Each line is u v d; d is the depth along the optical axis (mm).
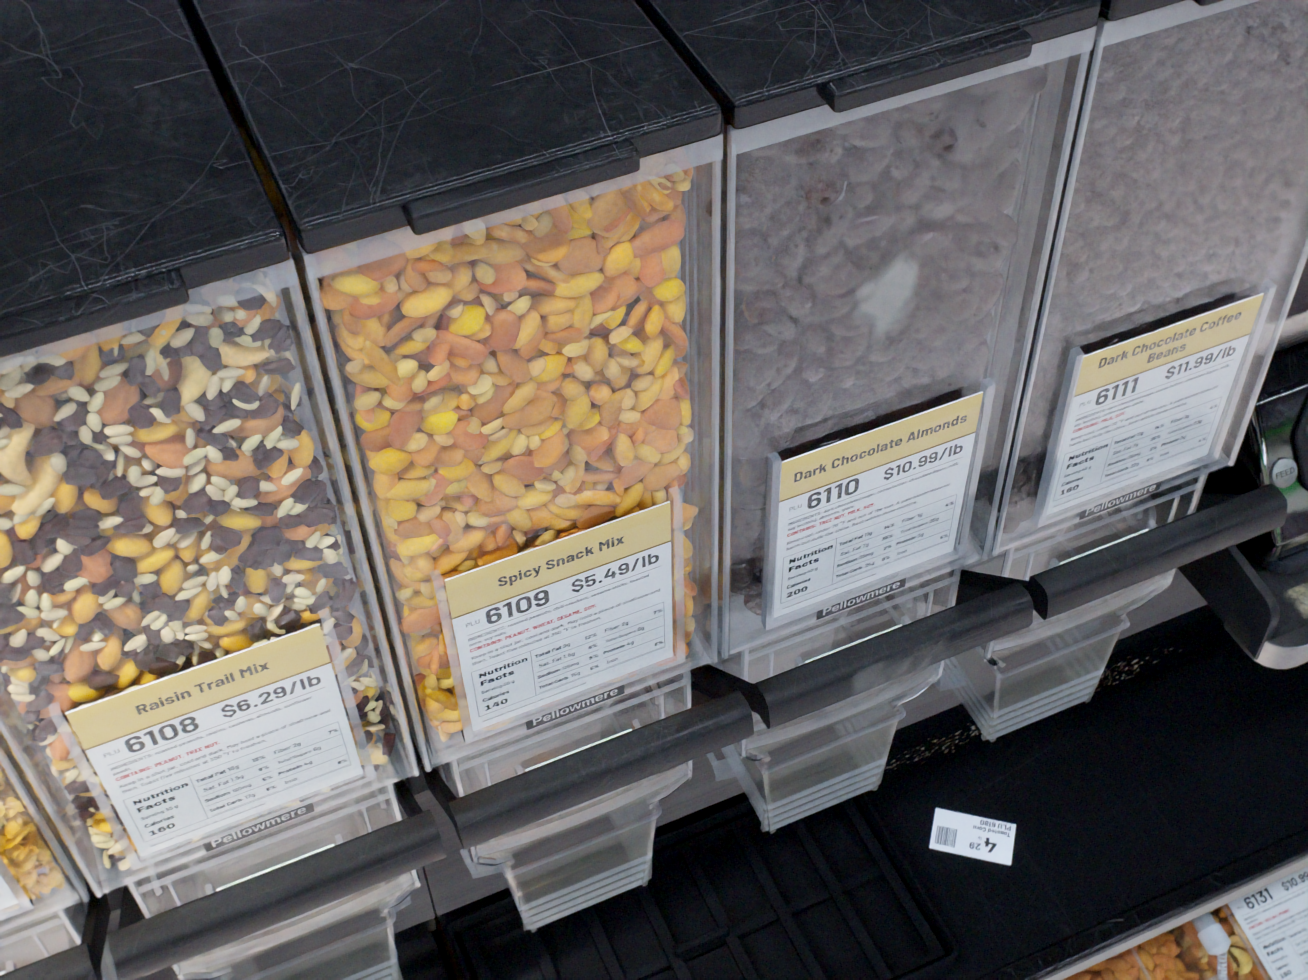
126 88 564
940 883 1111
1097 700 1207
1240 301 757
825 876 1094
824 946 1079
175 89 563
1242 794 1151
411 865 717
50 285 495
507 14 589
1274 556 915
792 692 759
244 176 529
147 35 586
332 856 707
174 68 571
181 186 526
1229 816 1139
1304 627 909
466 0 596
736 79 558
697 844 1116
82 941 710
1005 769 1169
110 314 494
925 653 779
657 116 545
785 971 1068
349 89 560
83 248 506
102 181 529
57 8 600
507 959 1078
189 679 634
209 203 520
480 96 555
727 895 1105
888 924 1088
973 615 785
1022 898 1101
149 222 514
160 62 574
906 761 1176
